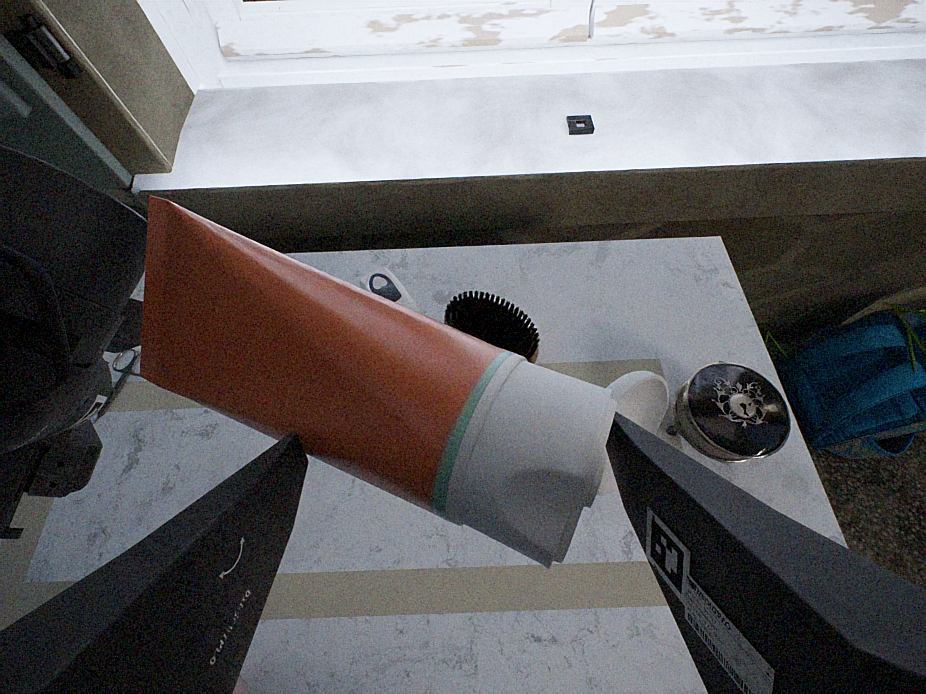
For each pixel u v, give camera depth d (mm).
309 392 92
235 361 107
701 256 472
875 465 1176
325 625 320
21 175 143
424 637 316
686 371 409
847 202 708
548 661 308
